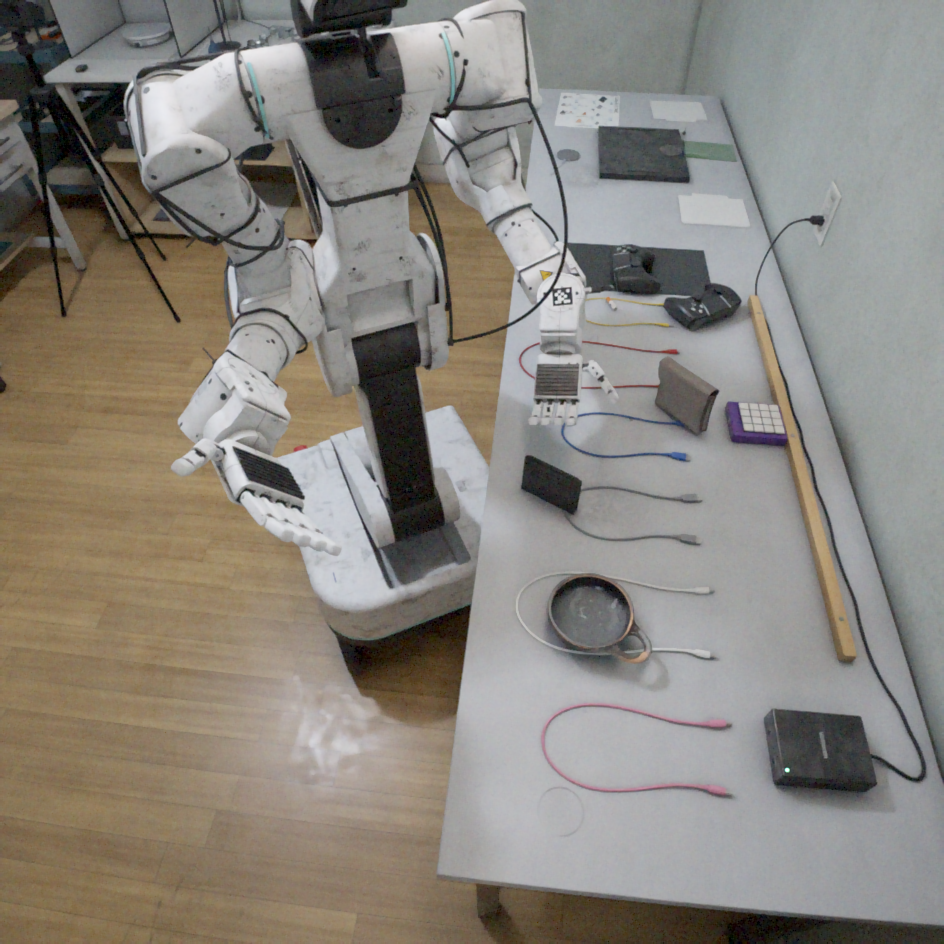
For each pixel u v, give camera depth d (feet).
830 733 2.790
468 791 2.775
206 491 7.059
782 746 2.759
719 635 3.228
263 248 2.899
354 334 3.595
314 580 4.914
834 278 4.342
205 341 8.715
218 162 2.550
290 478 2.350
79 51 8.950
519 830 2.675
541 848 2.631
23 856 4.788
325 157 2.747
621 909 4.576
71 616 6.095
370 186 2.937
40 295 9.467
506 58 2.853
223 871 4.741
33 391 8.120
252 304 3.271
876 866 2.564
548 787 2.782
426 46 2.623
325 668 5.762
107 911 4.567
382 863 4.778
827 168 4.557
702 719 2.962
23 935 4.461
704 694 3.037
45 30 9.462
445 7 9.494
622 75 9.932
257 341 2.929
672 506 3.745
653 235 5.628
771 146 5.784
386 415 4.077
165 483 7.136
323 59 2.504
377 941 4.463
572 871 2.576
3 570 6.423
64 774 5.176
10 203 10.670
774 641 3.204
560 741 2.907
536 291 3.844
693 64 9.419
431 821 4.962
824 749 2.748
